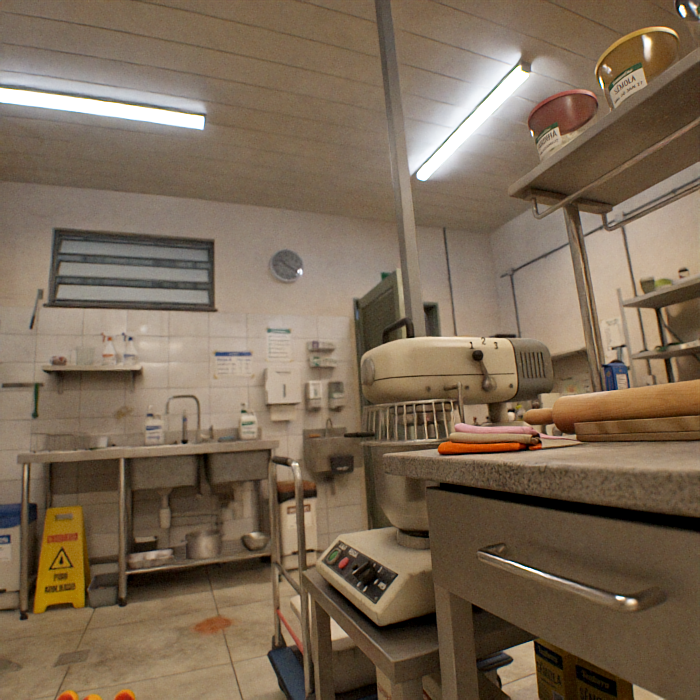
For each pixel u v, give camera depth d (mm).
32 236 3186
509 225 4507
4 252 3098
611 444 510
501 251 4621
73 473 2997
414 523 886
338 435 3729
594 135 659
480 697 749
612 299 3414
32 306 3104
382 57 1592
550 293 4006
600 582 350
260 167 3323
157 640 2020
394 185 1502
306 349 3789
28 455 2414
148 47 2183
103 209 3409
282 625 2142
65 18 1963
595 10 2105
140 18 2014
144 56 2236
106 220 3402
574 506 675
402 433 3197
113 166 3154
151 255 3533
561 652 1101
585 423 587
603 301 3490
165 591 2704
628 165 635
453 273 4520
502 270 4608
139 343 3318
